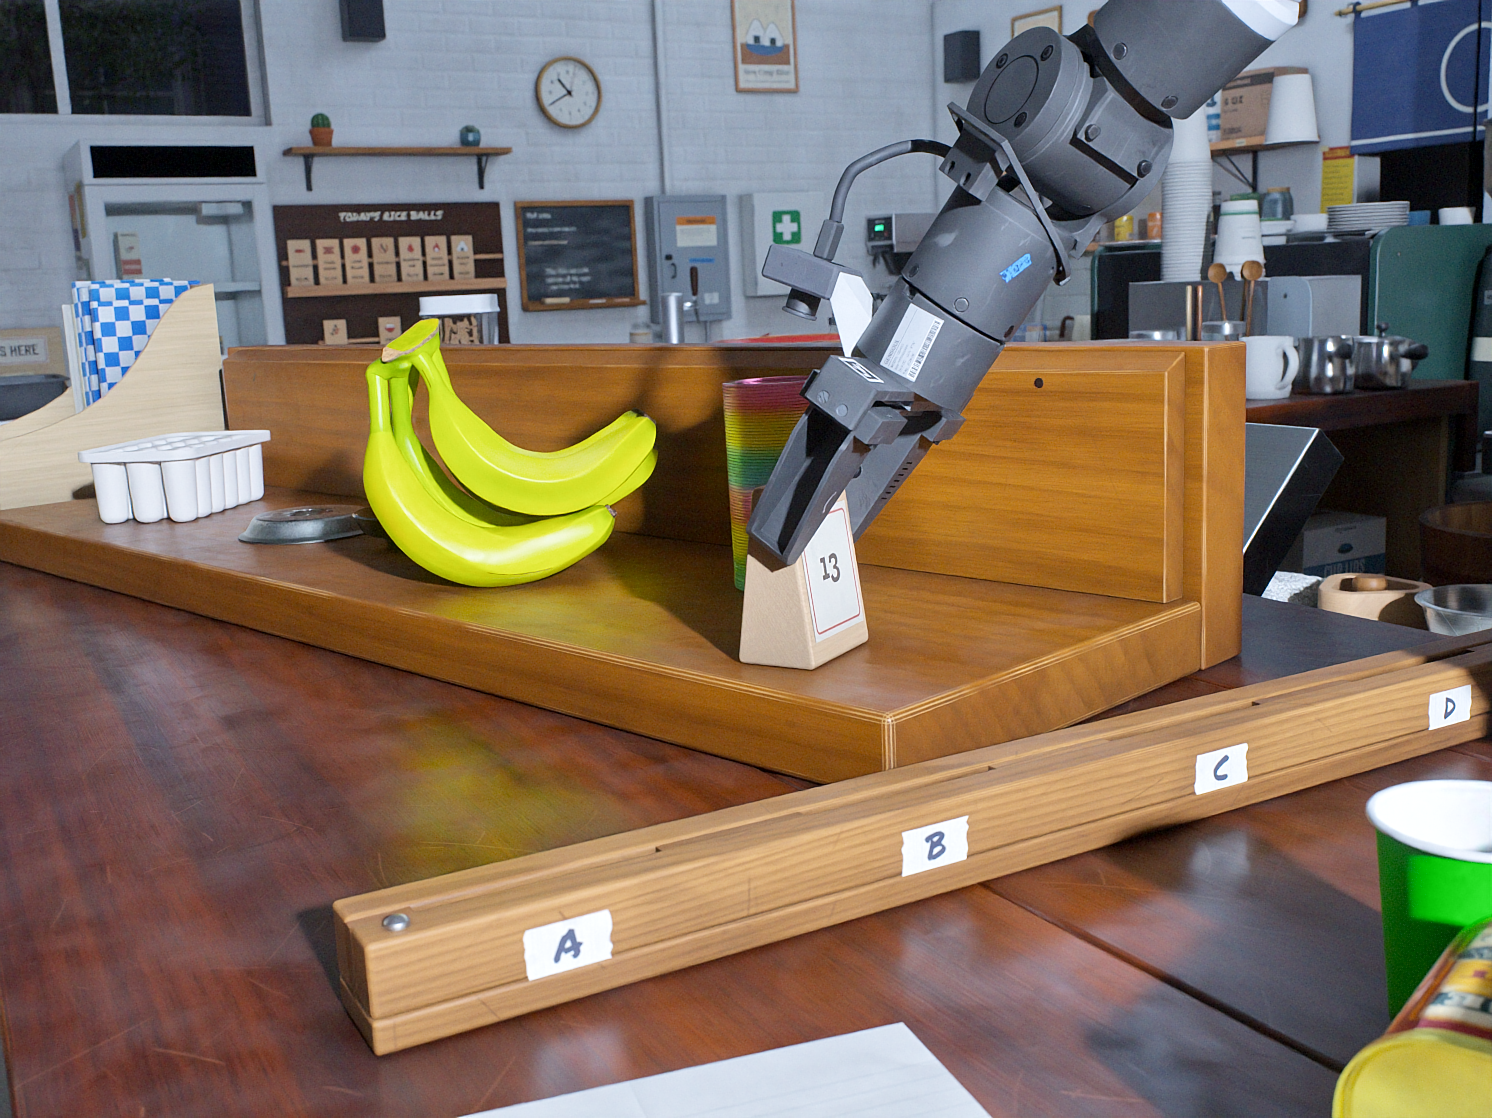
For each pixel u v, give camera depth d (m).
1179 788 0.587
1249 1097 0.399
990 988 0.466
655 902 0.478
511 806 0.649
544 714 0.787
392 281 6.153
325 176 6.010
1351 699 0.630
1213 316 2.716
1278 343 2.297
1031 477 0.844
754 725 0.677
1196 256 2.811
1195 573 0.803
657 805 0.642
